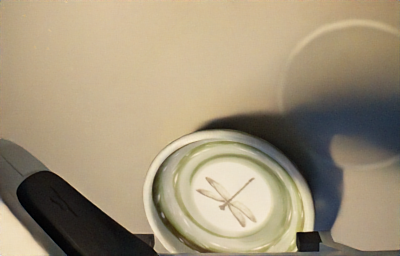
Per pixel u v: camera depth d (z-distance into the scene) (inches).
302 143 12.98
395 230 13.13
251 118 13.10
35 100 14.57
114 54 13.46
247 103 12.99
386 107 12.13
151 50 13.16
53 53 13.91
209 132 12.49
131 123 14.03
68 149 14.85
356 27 11.69
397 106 12.06
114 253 4.29
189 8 12.54
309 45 12.11
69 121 14.52
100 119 14.24
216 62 12.83
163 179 13.64
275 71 12.53
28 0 13.56
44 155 15.14
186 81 13.21
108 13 13.12
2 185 3.89
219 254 8.62
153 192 13.60
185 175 13.70
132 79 13.58
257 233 13.77
